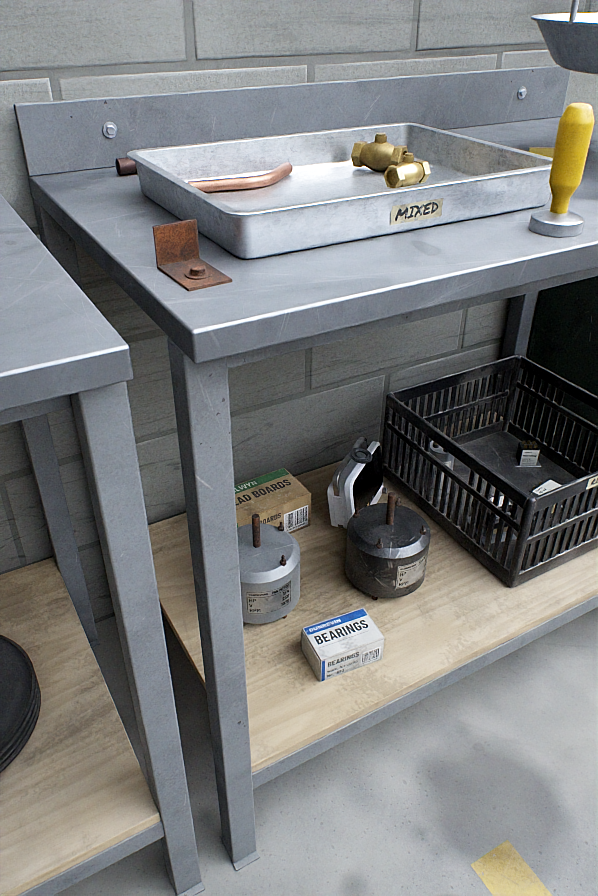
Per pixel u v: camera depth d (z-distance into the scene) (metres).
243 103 1.067
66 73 0.955
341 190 0.901
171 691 0.795
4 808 0.913
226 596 0.763
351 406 1.528
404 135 1.049
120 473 0.617
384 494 1.465
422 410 1.486
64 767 0.960
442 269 0.674
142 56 0.990
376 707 1.056
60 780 0.945
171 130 1.034
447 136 0.980
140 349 1.209
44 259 0.693
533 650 1.404
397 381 1.560
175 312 0.587
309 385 1.440
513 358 1.551
